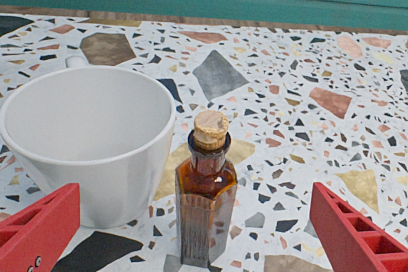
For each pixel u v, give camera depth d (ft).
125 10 2.470
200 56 1.527
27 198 0.898
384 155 1.406
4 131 0.663
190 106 1.295
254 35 1.778
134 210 0.879
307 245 1.027
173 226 0.954
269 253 0.977
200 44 1.591
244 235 0.994
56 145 0.867
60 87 0.827
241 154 1.201
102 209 0.797
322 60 1.792
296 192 1.153
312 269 0.979
